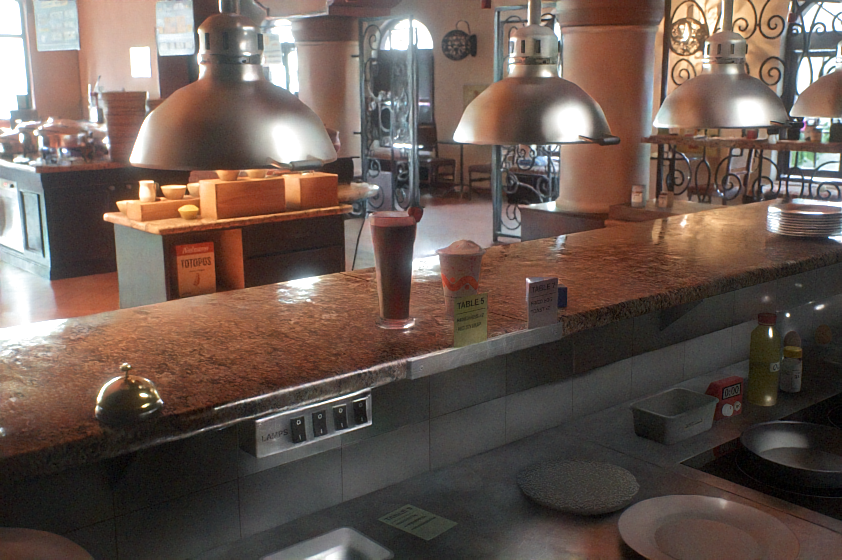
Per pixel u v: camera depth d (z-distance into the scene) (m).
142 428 1.255
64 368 1.492
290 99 1.483
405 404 1.724
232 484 1.511
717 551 1.469
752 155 9.808
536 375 1.946
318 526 1.571
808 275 2.611
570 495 1.632
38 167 7.532
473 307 1.605
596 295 1.950
